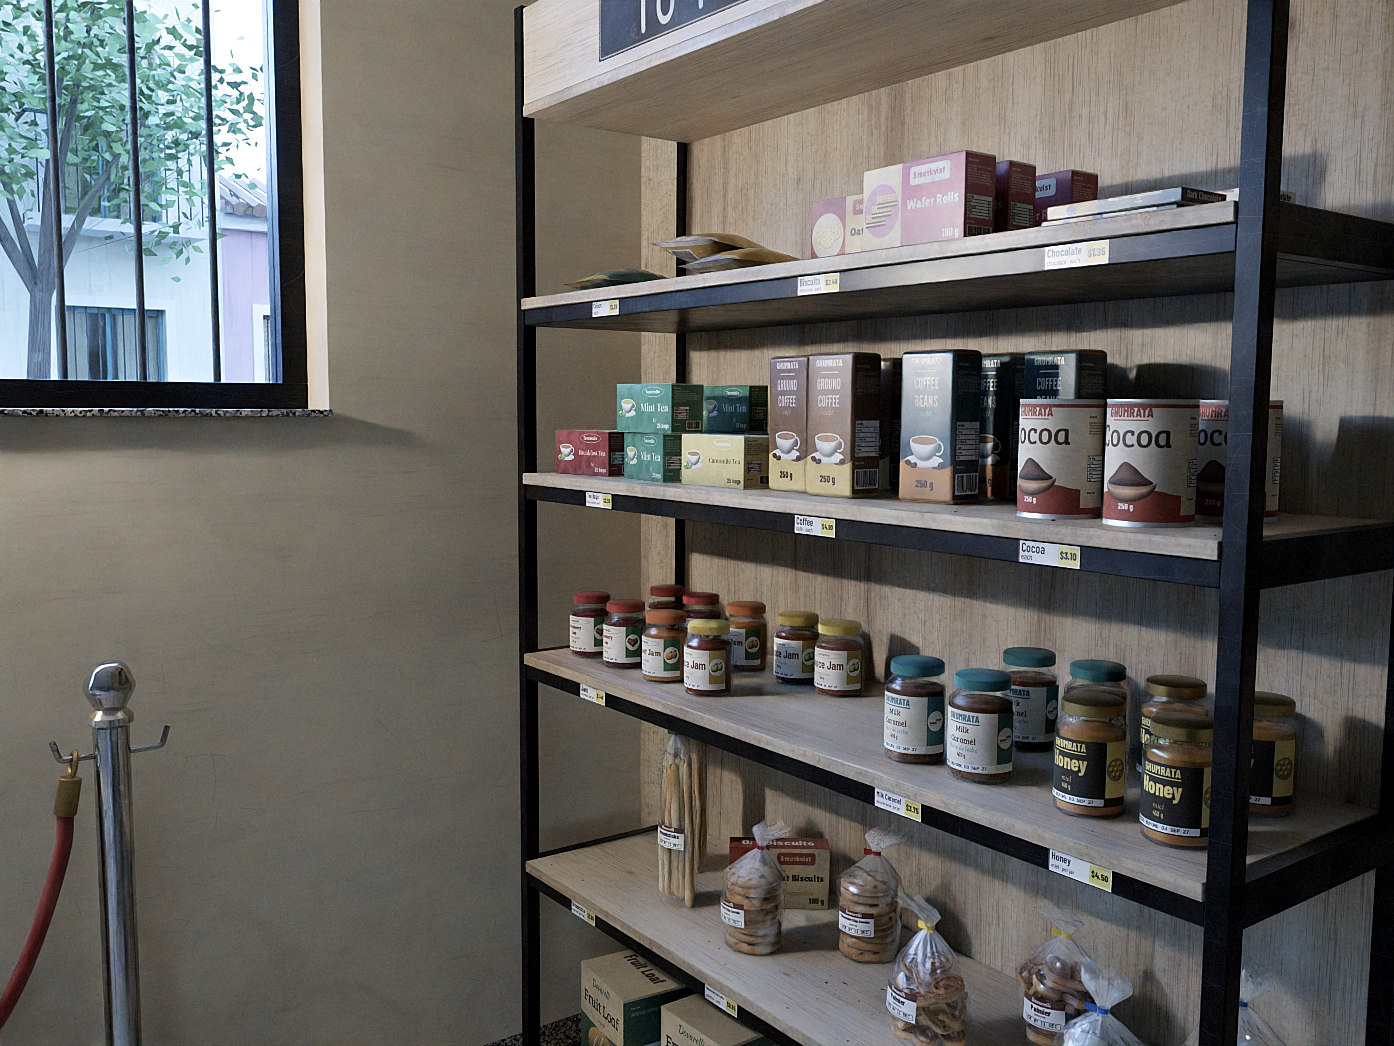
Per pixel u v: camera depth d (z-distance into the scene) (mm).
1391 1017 1315
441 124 2163
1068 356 1430
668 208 2352
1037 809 1314
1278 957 1416
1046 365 1458
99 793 1706
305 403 2159
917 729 1465
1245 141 1047
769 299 1562
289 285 2126
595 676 1948
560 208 2319
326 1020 2169
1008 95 1659
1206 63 1430
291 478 2055
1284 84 1039
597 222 2369
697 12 1651
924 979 1552
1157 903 1156
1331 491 1340
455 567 2248
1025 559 1258
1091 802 1275
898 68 1739
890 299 1543
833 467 1564
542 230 2300
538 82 1999
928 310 1712
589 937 2493
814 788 2052
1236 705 1080
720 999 1724
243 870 2060
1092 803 1275
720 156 2165
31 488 1825
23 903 1863
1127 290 1408
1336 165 1317
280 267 2115
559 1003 2462
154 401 2011
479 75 2199
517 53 2041
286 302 2126
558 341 2339
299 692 2093
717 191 2177
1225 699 1088
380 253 2116
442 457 2215
